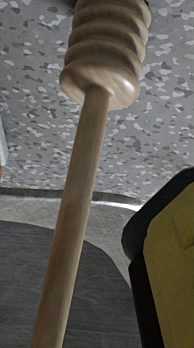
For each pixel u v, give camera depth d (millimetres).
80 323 748
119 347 726
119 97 156
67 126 229
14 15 176
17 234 813
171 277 56
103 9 155
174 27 170
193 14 164
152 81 194
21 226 816
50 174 270
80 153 145
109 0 158
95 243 337
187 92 197
